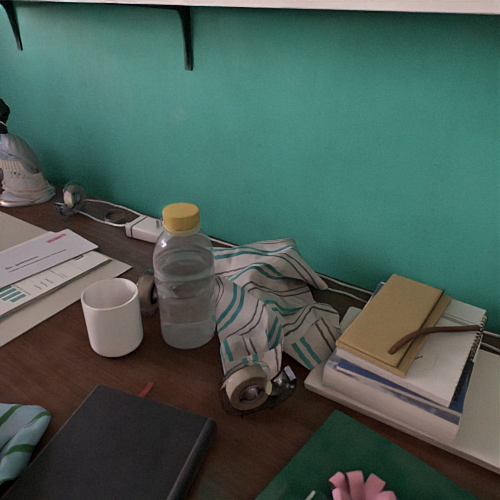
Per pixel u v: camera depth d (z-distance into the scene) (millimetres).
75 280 799
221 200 944
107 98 1008
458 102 618
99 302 650
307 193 817
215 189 940
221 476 478
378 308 612
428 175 682
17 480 441
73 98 1075
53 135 1184
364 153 725
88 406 523
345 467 432
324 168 777
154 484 440
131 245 923
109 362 625
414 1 402
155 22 847
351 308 725
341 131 731
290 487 413
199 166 938
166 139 959
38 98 1153
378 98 676
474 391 573
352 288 797
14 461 439
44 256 854
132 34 891
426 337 570
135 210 1077
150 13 845
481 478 482
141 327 643
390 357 527
